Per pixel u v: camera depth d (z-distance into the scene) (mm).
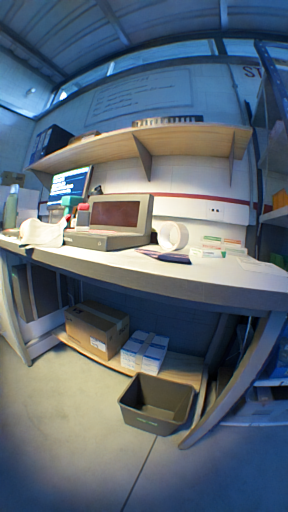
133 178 940
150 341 830
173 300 293
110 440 376
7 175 966
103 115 954
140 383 639
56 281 883
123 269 263
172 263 327
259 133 603
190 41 567
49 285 830
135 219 609
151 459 288
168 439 400
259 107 413
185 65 646
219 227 774
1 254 595
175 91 725
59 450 254
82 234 411
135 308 1030
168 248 518
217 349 849
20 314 683
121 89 866
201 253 432
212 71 588
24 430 279
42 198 1301
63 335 937
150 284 248
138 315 1029
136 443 375
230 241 633
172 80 709
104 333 745
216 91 633
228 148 607
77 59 914
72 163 983
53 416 430
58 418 429
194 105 718
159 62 669
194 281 223
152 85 772
